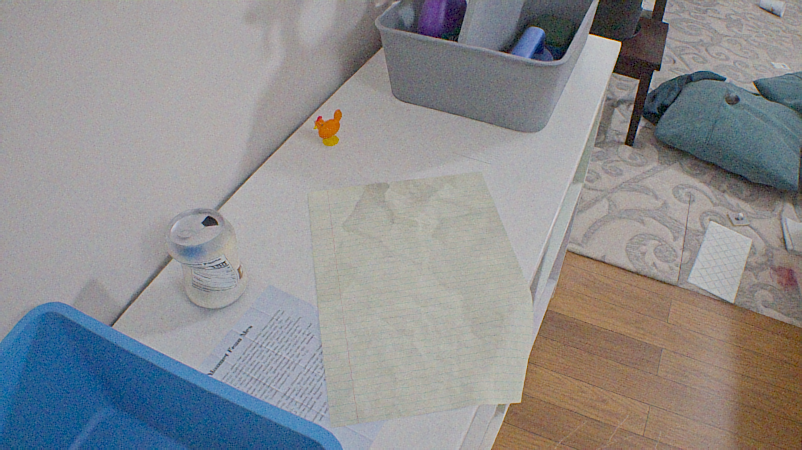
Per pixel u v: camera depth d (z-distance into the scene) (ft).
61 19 1.334
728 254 4.992
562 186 2.244
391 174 2.300
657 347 4.374
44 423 1.371
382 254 2.000
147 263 1.980
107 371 1.403
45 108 1.387
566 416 3.997
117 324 1.800
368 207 2.162
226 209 2.174
